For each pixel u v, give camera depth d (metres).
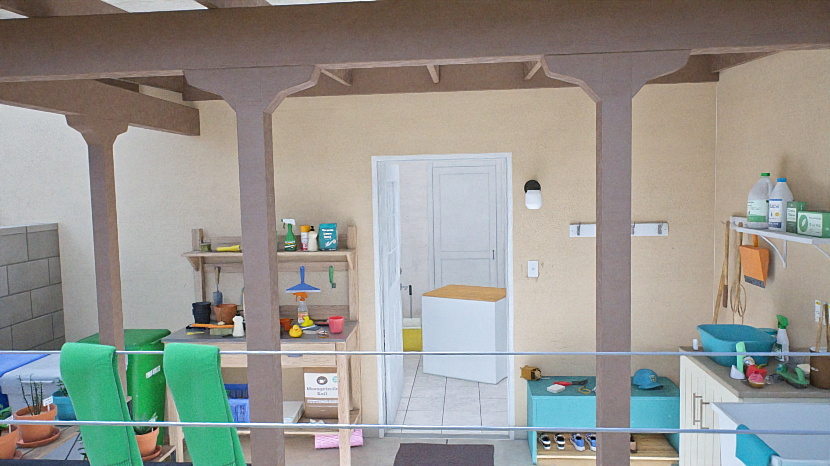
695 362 3.205
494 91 4.227
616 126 1.871
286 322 4.136
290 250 4.279
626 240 1.894
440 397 5.304
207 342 3.959
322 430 4.054
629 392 1.929
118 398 0.849
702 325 3.364
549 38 1.868
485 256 7.018
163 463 2.127
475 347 5.671
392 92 4.249
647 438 4.229
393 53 1.913
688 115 4.127
